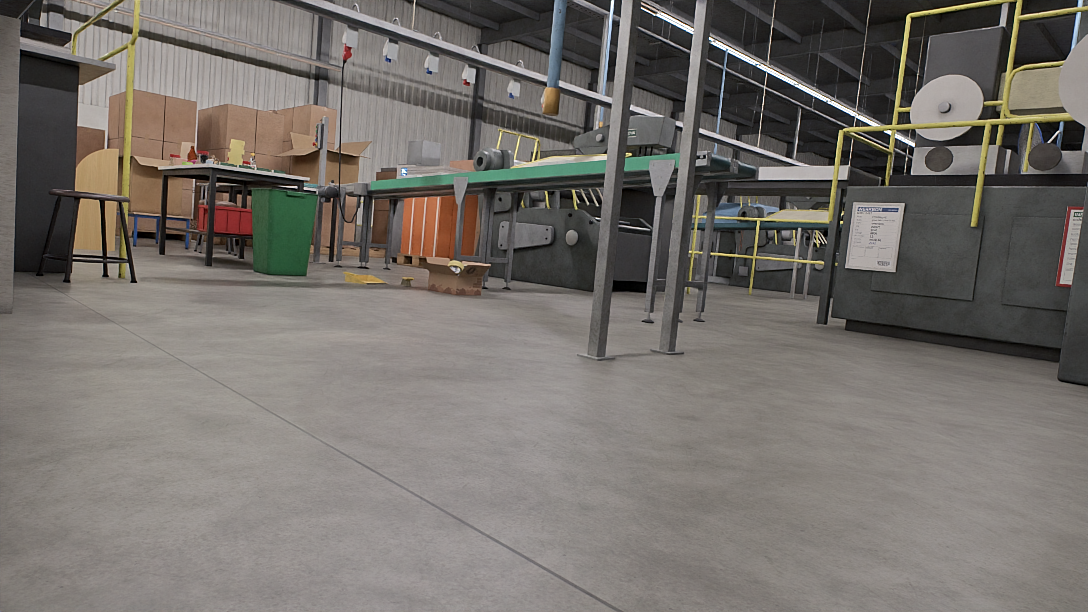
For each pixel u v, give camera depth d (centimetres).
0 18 219.6
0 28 219.9
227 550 81.1
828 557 94.9
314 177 924.8
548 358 241.6
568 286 674.1
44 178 366.5
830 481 129.6
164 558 77.8
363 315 314.0
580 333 322.0
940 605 83.9
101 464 104.3
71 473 99.8
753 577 86.7
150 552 78.9
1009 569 96.6
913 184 460.9
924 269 436.5
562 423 154.0
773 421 175.6
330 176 925.4
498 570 82.3
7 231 227.5
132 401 139.8
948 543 104.1
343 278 530.4
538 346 268.1
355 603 72.2
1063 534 112.6
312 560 80.6
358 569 79.4
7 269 228.8
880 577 90.1
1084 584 93.9
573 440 141.2
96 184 588.9
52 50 350.9
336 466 112.9
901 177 466.3
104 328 219.6
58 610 66.1
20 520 83.8
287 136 1072.5
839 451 152.0
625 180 457.8
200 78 1532.0
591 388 196.1
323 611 70.1
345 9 562.4
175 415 132.9
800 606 80.4
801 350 336.0
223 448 116.6
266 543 83.7
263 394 155.1
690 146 274.4
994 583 91.5
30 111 358.8
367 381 178.3
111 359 176.2
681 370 242.3
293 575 76.7
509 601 75.5
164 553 79.0
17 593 68.3
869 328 469.0
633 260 693.1
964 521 114.5
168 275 421.1
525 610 73.9
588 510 104.0
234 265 562.2
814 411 192.8
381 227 1063.0
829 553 96.3
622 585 81.5
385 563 81.5
